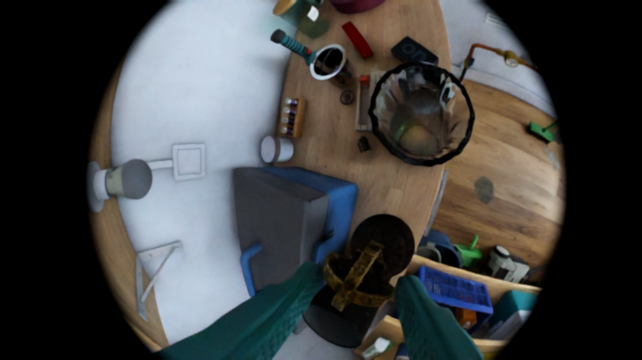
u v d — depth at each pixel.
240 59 0.268
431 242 0.716
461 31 0.277
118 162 0.103
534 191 0.381
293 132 0.368
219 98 0.271
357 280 0.056
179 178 0.236
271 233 0.222
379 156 0.284
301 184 0.239
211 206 0.328
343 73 0.248
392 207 0.282
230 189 0.369
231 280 0.412
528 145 0.388
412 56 0.187
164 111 0.172
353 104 0.296
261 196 0.222
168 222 0.227
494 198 0.626
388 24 0.205
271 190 0.204
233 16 0.183
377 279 0.075
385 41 0.223
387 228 0.151
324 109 0.337
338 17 0.262
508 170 0.536
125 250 0.097
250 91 0.331
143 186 0.107
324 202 0.201
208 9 0.122
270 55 0.329
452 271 0.470
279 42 0.212
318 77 0.254
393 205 0.280
